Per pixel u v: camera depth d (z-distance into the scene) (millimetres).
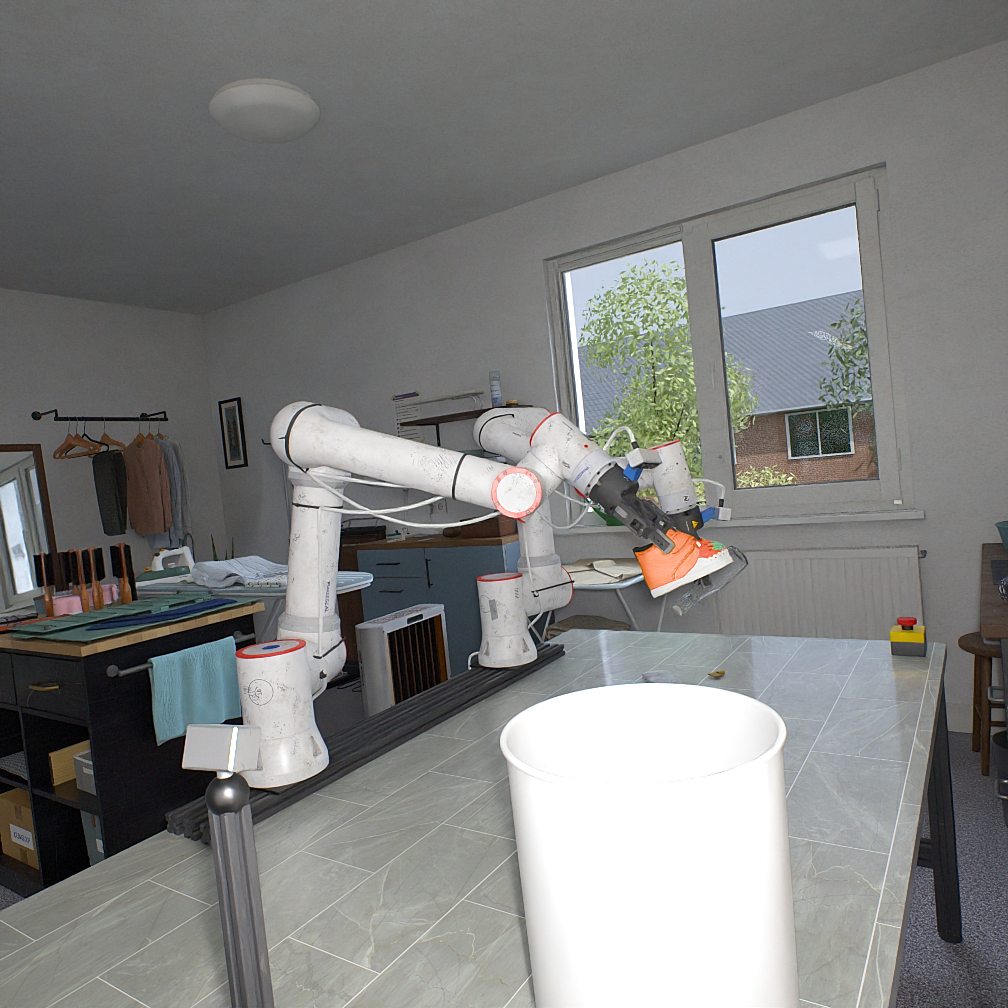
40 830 2237
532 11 2213
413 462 1159
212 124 2685
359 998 718
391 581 3963
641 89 2748
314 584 1332
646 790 496
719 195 3252
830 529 3115
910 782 1048
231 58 2294
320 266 4517
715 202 3265
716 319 3335
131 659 2076
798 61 2655
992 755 2664
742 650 1832
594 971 525
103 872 1022
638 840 503
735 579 3257
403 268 4289
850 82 2850
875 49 2623
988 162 2700
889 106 2861
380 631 2788
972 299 2765
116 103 2479
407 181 3376
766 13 2340
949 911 1716
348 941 811
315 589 1333
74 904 944
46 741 2268
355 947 799
